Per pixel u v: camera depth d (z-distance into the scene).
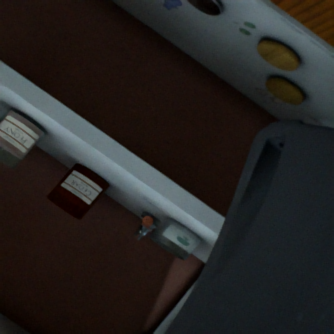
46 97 1.071
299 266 0.359
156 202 1.160
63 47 1.546
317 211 0.363
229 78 1.520
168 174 1.540
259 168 0.431
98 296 1.491
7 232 1.485
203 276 0.424
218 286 0.396
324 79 1.236
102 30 1.561
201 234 1.168
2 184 1.496
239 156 1.564
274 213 0.385
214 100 1.573
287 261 0.365
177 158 1.547
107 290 1.495
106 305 1.491
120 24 1.568
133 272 1.506
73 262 1.494
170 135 1.551
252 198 0.427
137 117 1.547
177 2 1.336
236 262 0.394
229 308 0.378
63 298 1.482
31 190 1.501
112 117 1.541
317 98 1.325
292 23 1.133
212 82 1.577
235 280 0.386
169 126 1.554
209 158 1.556
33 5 1.550
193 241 1.202
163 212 1.212
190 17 1.361
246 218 0.422
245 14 1.206
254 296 0.370
